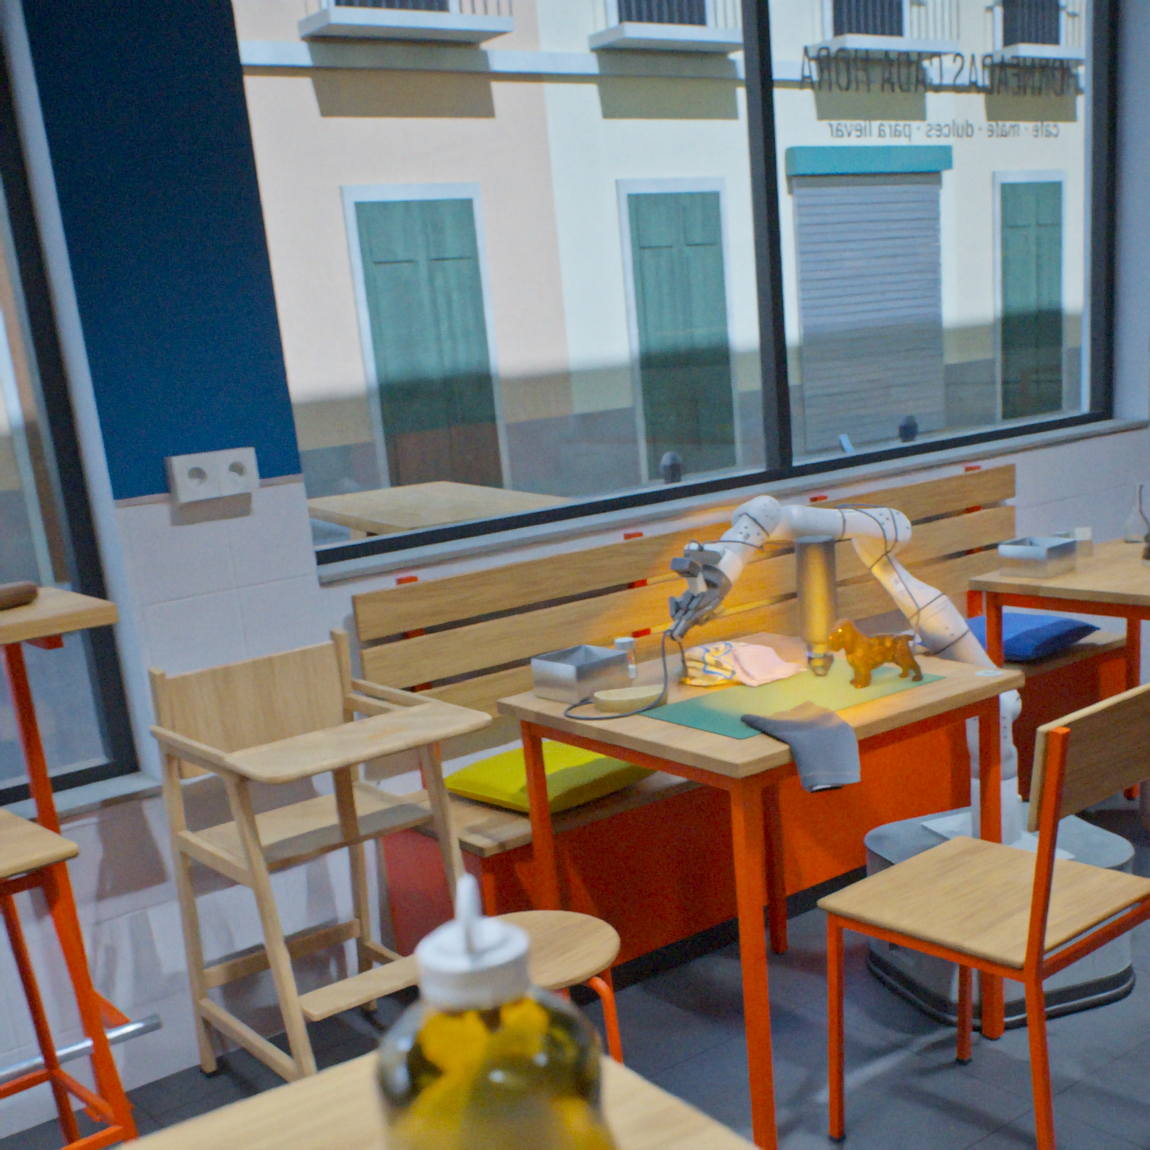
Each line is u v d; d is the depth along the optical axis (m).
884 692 2.628
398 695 2.837
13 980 2.849
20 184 2.718
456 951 0.542
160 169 2.739
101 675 2.976
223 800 3.047
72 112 2.629
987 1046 2.888
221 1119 0.731
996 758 2.736
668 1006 3.182
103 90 2.654
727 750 2.377
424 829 3.098
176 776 2.794
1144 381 4.751
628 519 3.541
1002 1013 2.896
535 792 2.878
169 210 2.763
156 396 2.811
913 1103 2.708
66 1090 2.489
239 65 2.793
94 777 3.006
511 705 2.810
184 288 2.806
